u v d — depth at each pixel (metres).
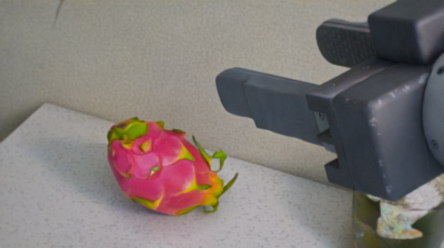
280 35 1.183
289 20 1.170
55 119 1.320
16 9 1.308
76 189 1.226
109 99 1.315
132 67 1.280
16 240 1.164
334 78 0.603
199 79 1.250
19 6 1.304
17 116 1.385
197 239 1.169
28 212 1.197
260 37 1.194
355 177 0.591
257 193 1.225
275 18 1.176
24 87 1.359
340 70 1.173
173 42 1.241
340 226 1.187
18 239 1.165
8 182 1.233
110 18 1.260
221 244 1.164
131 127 1.131
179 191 1.157
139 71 1.278
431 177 0.584
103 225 1.183
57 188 1.227
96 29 1.275
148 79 1.279
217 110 1.260
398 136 0.570
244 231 1.179
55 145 1.283
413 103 0.572
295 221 1.192
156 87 1.279
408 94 0.569
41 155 1.269
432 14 0.582
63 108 1.337
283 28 1.178
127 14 1.249
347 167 0.594
